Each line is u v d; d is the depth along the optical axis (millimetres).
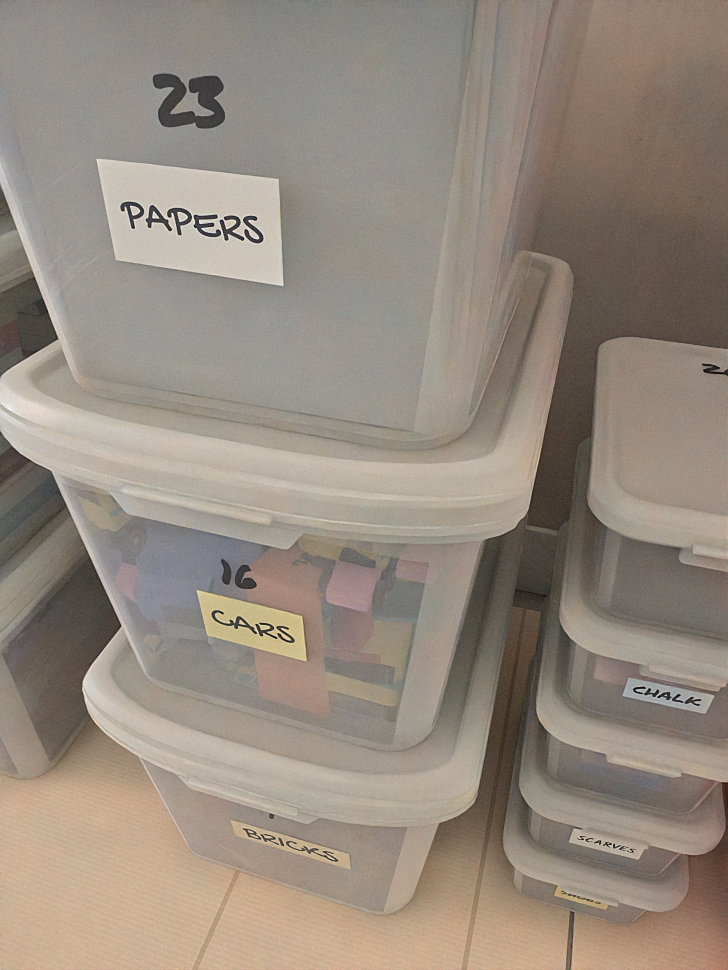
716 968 814
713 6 805
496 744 1070
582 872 783
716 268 959
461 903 878
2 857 914
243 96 381
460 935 847
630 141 907
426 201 387
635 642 576
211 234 419
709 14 810
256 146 397
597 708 675
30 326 875
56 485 992
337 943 838
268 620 589
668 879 777
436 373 455
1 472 823
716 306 986
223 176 394
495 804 989
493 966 818
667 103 872
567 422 1149
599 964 819
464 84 353
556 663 713
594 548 677
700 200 920
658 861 799
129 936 839
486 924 857
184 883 893
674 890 766
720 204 916
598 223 973
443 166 373
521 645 1235
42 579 845
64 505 954
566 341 1077
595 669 690
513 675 1180
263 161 401
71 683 1037
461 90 349
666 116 880
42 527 914
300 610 594
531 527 1272
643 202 942
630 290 1009
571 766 762
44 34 392
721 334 1004
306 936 844
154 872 904
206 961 819
